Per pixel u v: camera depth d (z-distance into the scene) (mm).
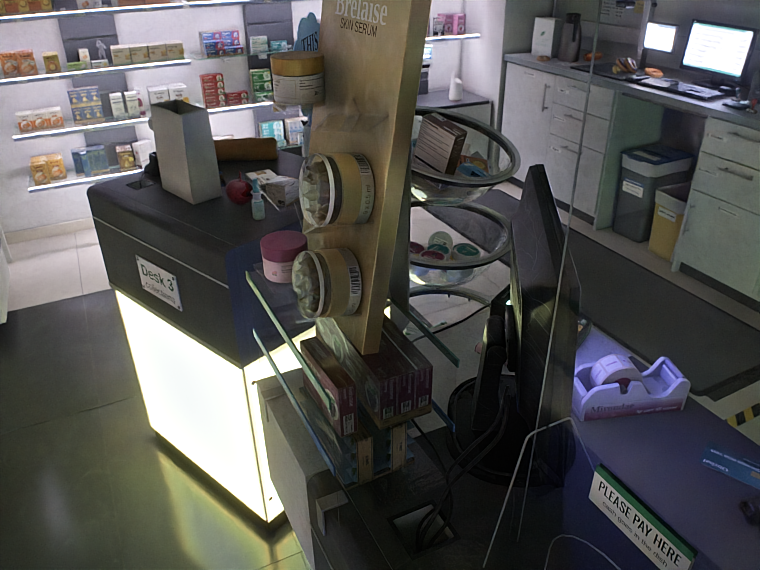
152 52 3469
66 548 1871
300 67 666
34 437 2298
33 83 3457
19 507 2007
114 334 2902
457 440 866
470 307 3082
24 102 3479
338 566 771
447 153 1193
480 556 715
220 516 1982
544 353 638
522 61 4031
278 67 671
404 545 728
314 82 682
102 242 1867
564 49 3884
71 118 3630
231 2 3514
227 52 3651
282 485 1010
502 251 1337
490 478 808
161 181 1830
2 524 1946
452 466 819
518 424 884
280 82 679
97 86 3500
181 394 1943
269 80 3887
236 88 3992
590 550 718
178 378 1907
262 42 3716
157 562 1831
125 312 1990
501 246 3661
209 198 1696
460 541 733
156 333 1884
